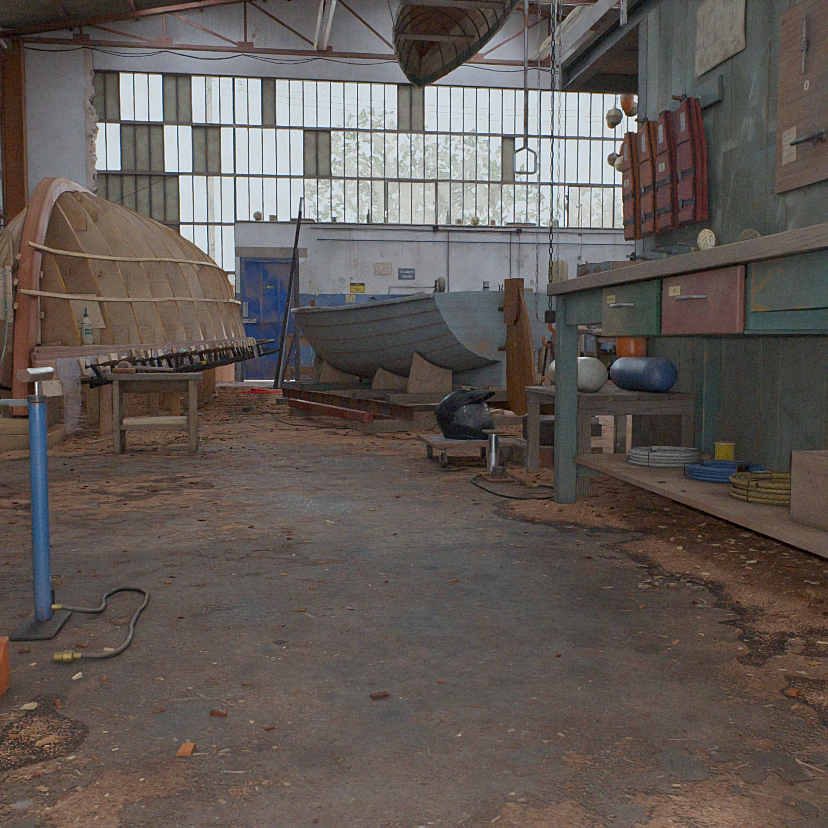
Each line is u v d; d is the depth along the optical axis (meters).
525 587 2.387
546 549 2.831
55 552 2.791
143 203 15.669
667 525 3.172
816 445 3.092
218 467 4.734
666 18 4.208
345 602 2.248
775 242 1.964
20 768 1.366
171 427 5.338
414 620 2.100
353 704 1.609
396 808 1.248
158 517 3.358
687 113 3.747
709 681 1.719
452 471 4.582
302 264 15.840
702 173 3.744
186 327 8.212
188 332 8.219
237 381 15.816
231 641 1.952
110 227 7.248
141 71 15.455
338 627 2.048
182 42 15.480
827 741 1.459
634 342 4.349
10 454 5.212
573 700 1.627
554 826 1.201
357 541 2.947
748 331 2.171
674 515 3.310
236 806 1.253
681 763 1.382
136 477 4.376
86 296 6.234
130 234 7.681
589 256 16.606
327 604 2.230
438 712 1.574
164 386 5.504
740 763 1.382
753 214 3.474
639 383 3.902
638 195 4.342
